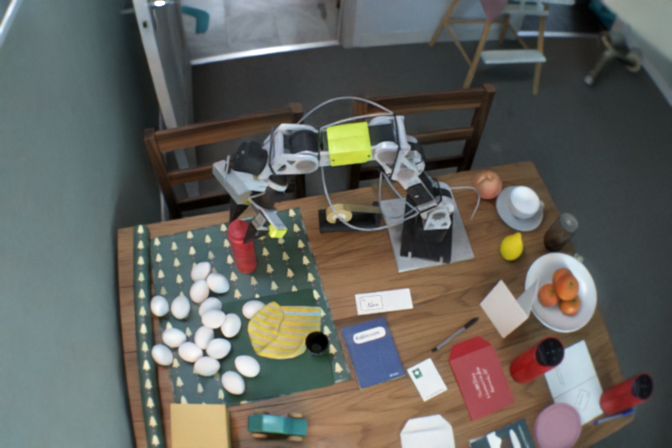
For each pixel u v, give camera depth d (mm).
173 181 1286
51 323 686
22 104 685
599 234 2138
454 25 2754
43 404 563
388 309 1111
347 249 1193
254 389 987
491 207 1283
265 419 898
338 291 1131
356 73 2617
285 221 1225
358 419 966
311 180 2211
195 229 1196
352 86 2558
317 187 2192
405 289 1141
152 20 1297
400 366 1025
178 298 1053
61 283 773
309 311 1093
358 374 1012
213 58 2633
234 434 929
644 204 2260
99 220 1089
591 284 1121
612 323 1877
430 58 2734
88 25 1117
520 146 2407
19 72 671
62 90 905
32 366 569
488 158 2346
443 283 1155
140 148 1719
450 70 2688
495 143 2404
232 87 2512
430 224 1137
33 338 601
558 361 890
